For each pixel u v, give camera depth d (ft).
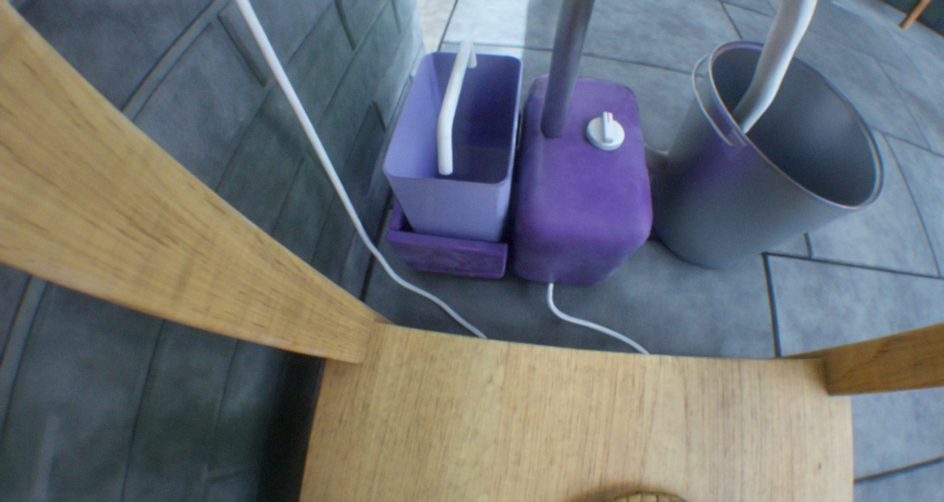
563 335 1.449
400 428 0.734
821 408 0.687
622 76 2.119
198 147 0.567
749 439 0.679
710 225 1.238
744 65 1.182
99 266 0.188
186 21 0.466
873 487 1.004
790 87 1.161
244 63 0.658
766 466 0.645
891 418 1.133
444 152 0.897
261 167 0.772
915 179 1.788
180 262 0.273
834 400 0.690
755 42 1.087
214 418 0.659
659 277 1.541
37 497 0.229
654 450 0.692
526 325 1.472
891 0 3.313
